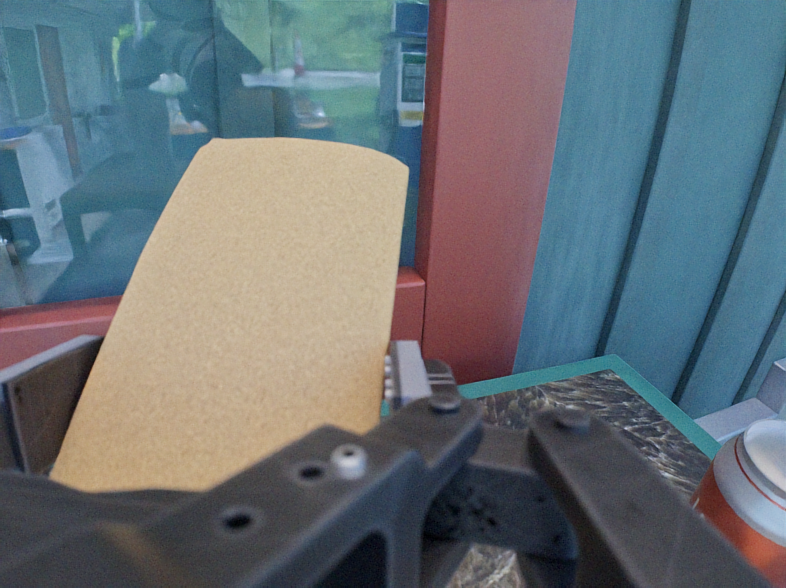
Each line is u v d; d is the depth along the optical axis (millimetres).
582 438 58
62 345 97
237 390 94
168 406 91
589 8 417
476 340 471
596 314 626
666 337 710
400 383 81
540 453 58
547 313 594
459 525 64
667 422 356
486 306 454
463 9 315
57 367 88
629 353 696
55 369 87
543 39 343
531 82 358
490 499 62
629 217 562
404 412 66
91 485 82
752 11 473
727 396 894
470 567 245
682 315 697
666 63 472
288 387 96
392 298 119
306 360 100
